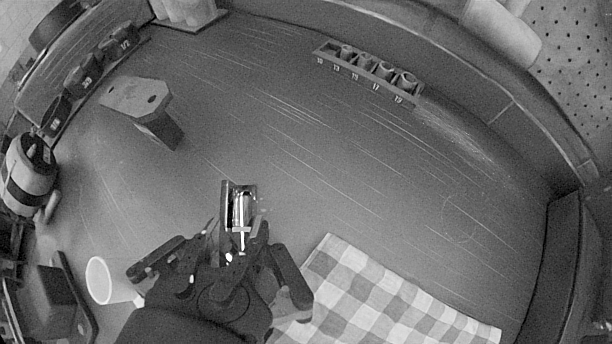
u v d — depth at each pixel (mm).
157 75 296
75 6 207
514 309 145
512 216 202
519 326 130
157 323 50
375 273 160
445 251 189
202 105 262
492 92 219
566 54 84
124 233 184
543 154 202
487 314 150
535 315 116
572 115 121
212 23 359
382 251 191
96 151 230
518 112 203
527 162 241
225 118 252
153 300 80
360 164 230
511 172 232
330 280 164
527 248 180
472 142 250
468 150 244
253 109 259
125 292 90
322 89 275
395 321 145
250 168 225
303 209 208
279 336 138
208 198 209
